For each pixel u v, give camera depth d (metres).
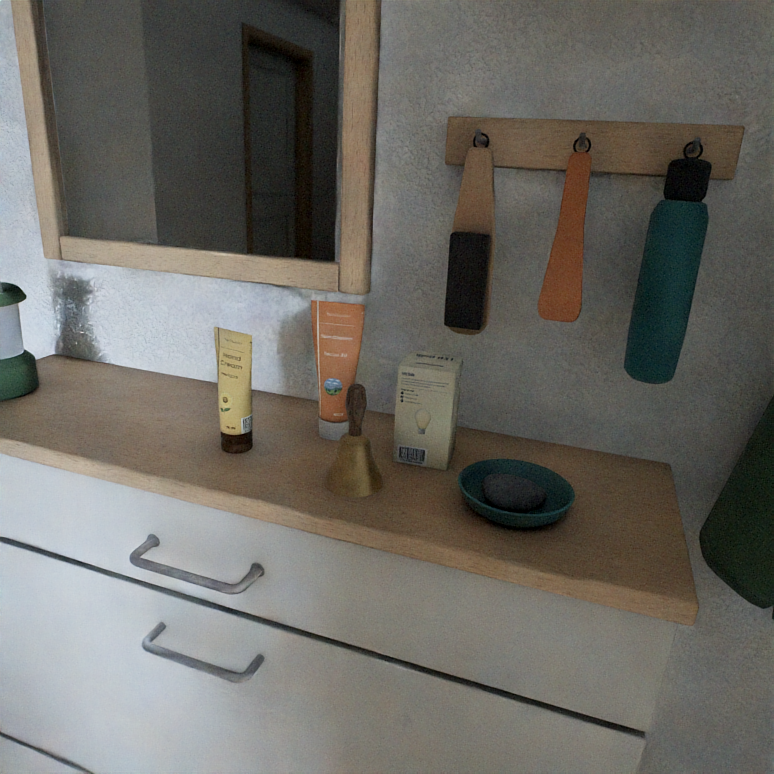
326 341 0.687
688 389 0.669
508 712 0.565
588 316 0.681
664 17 0.572
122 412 0.758
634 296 0.658
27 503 0.705
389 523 0.552
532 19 0.609
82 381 0.854
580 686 0.530
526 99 0.634
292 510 0.567
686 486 0.702
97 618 0.728
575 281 0.627
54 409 0.757
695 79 0.580
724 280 0.624
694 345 0.653
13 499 0.712
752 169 0.587
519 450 0.710
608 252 0.653
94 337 0.933
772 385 0.639
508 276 0.697
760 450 0.587
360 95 0.666
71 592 0.729
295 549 0.589
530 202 0.664
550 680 0.538
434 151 0.681
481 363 0.739
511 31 0.619
